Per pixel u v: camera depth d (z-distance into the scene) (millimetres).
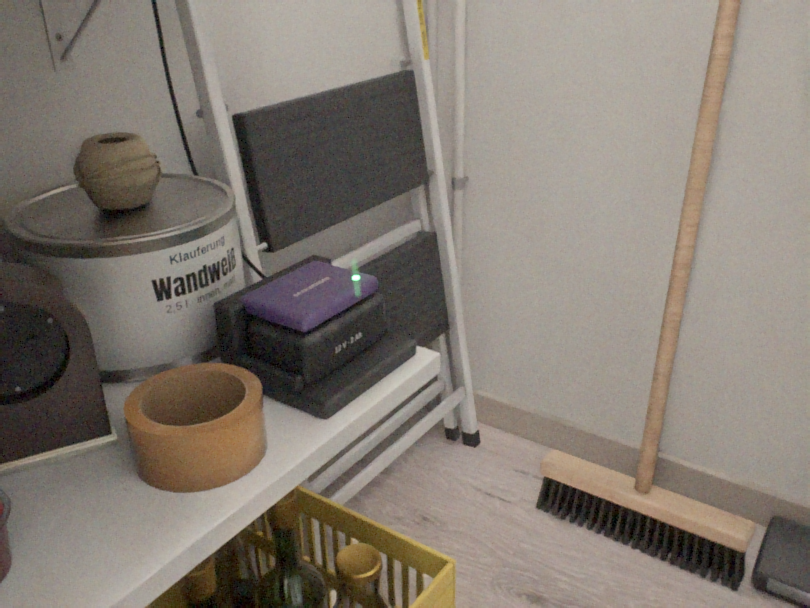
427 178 1183
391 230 1295
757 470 1183
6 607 466
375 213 1247
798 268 1044
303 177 968
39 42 741
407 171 1141
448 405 1294
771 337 1098
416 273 1182
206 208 710
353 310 675
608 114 1114
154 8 800
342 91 1013
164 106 871
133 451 564
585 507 1179
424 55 1147
